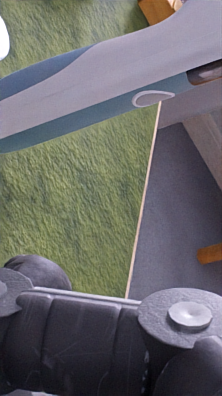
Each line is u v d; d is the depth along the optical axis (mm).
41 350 131
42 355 130
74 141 474
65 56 338
